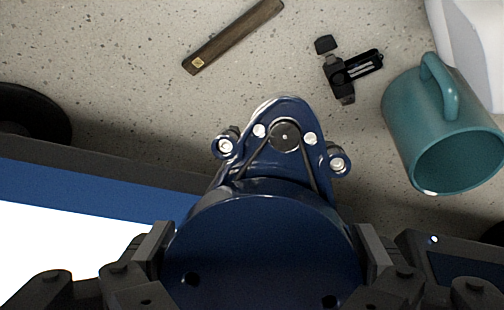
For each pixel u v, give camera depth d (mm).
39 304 122
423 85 388
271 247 152
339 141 470
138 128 434
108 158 288
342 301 155
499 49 257
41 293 127
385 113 420
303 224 150
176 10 355
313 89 420
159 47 376
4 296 216
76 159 279
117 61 382
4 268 223
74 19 353
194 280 161
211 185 189
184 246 154
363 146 478
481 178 390
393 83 414
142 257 150
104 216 262
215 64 392
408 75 405
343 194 531
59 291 128
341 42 388
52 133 418
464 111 356
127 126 431
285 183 163
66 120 415
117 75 391
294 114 168
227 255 154
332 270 153
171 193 289
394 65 409
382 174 512
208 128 442
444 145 430
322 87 419
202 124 437
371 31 383
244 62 393
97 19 354
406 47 397
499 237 609
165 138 446
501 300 124
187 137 447
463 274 354
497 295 126
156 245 159
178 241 154
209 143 456
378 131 465
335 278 154
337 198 535
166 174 298
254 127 170
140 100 411
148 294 117
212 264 155
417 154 359
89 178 273
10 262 226
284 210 149
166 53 380
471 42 279
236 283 156
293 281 155
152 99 412
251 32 374
